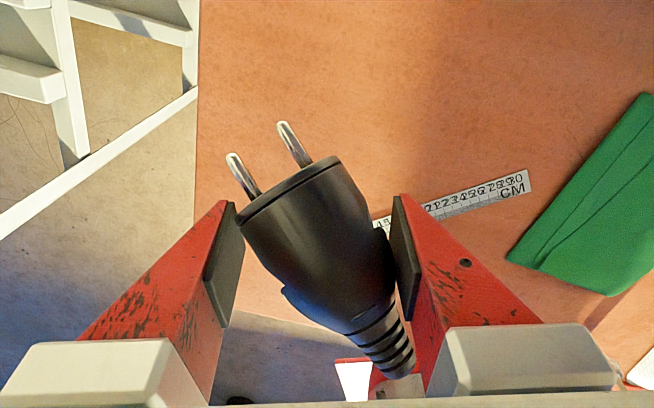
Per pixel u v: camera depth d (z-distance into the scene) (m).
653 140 0.333
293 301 0.102
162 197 1.467
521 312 0.075
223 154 0.384
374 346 0.106
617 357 0.516
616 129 0.328
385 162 0.374
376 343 0.106
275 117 0.357
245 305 0.517
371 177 0.385
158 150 1.347
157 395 0.061
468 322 0.073
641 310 0.462
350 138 0.363
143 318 0.076
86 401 0.060
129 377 0.062
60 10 0.477
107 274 1.750
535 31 0.298
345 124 0.355
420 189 0.389
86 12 0.859
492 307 0.076
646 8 0.283
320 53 0.320
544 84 0.320
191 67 0.953
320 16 0.304
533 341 0.065
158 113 0.814
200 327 0.085
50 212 1.558
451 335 0.067
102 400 0.060
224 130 0.369
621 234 0.389
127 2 0.874
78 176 0.592
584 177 0.358
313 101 0.345
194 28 0.901
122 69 1.189
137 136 0.748
